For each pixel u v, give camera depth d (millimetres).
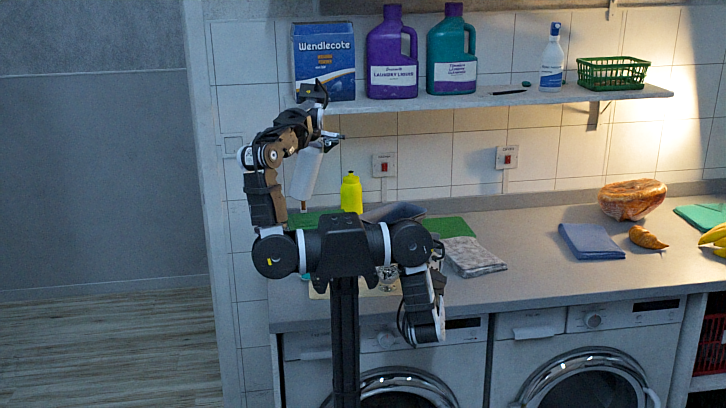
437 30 2060
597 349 2002
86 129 3412
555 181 2454
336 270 1468
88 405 2831
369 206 2350
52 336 3343
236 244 2350
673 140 2468
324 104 1664
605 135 2417
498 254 2087
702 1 2293
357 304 1538
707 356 2195
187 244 3726
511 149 2358
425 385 1916
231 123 2191
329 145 1722
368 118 2257
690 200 2497
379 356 1906
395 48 2027
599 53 2299
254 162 1415
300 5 2093
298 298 1845
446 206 2397
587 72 2171
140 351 3206
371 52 2039
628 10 2259
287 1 2083
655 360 2064
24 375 3039
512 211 2422
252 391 2584
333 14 2119
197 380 2983
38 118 3356
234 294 2420
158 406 2818
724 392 2617
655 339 2033
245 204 2301
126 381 2985
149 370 3060
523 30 2228
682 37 2325
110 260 3690
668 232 2225
